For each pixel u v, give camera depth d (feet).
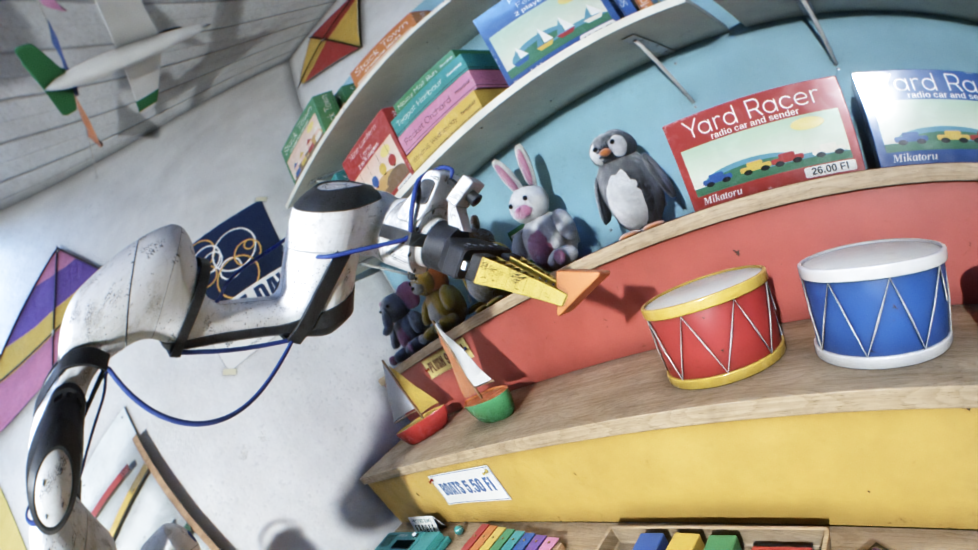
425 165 1.716
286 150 1.559
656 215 1.962
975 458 1.223
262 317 0.852
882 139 1.152
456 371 2.410
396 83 1.362
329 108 1.343
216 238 1.539
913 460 1.345
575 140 1.976
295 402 2.833
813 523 1.781
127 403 1.218
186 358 1.744
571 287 1.313
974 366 1.093
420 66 1.309
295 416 2.856
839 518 1.698
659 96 1.629
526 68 1.239
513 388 2.968
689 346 1.499
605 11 0.904
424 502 3.238
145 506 1.584
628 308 2.149
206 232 1.385
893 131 1.100
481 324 2.575
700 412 1.532
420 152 1.661
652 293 2.030
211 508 2.227
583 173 2.165
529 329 2.487
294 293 0.930
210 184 1.040
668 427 1.647
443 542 2.951
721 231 1.651
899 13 0.658
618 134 1.602
